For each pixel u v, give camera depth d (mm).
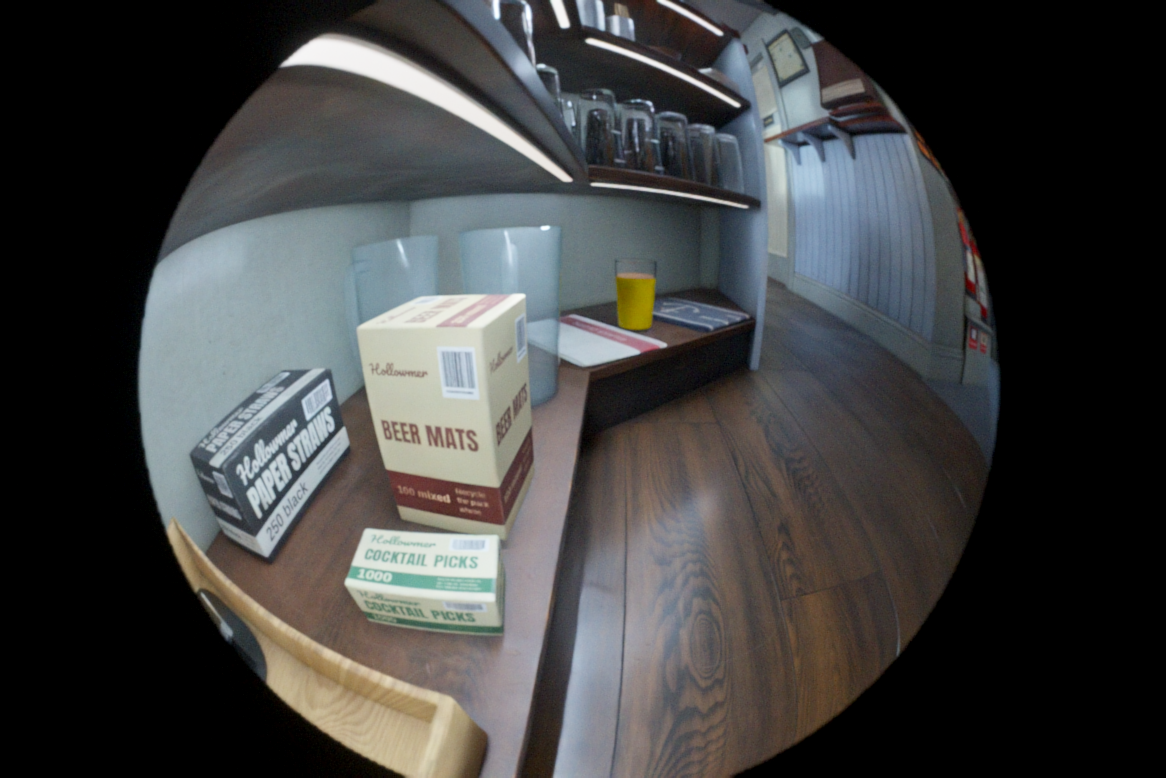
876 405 808
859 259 1435
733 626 346
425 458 296
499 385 288
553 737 230
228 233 263
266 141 95
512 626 233
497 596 221
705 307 1044
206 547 212
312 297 465
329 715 106
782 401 858
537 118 188
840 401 843
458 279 847
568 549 487
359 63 58
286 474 297
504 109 163
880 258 1235
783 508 524
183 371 219
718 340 937
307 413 344
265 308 366
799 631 311
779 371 1031
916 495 462
